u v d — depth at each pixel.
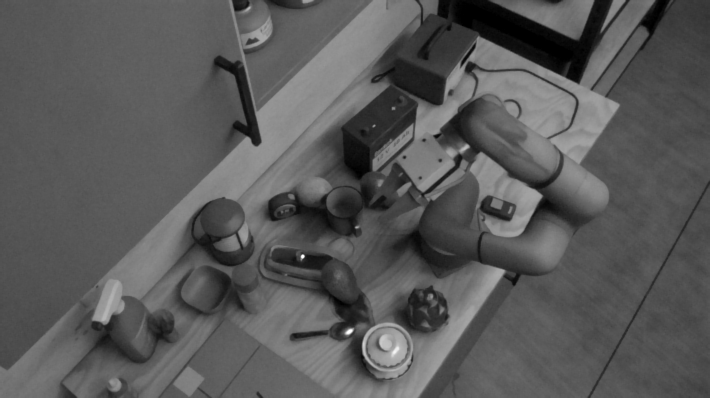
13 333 0.762
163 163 0.830
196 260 1.534
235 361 1.396
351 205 1.595
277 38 1.046
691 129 2.803
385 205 1.565
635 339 2.327
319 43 1.038
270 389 1.363
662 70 2.981
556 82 1.788
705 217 2.577
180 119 0.812
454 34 1.727
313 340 1.424
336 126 1.729
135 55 0.692
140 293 1.476
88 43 0.633
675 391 2.229
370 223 1.573
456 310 1.451
